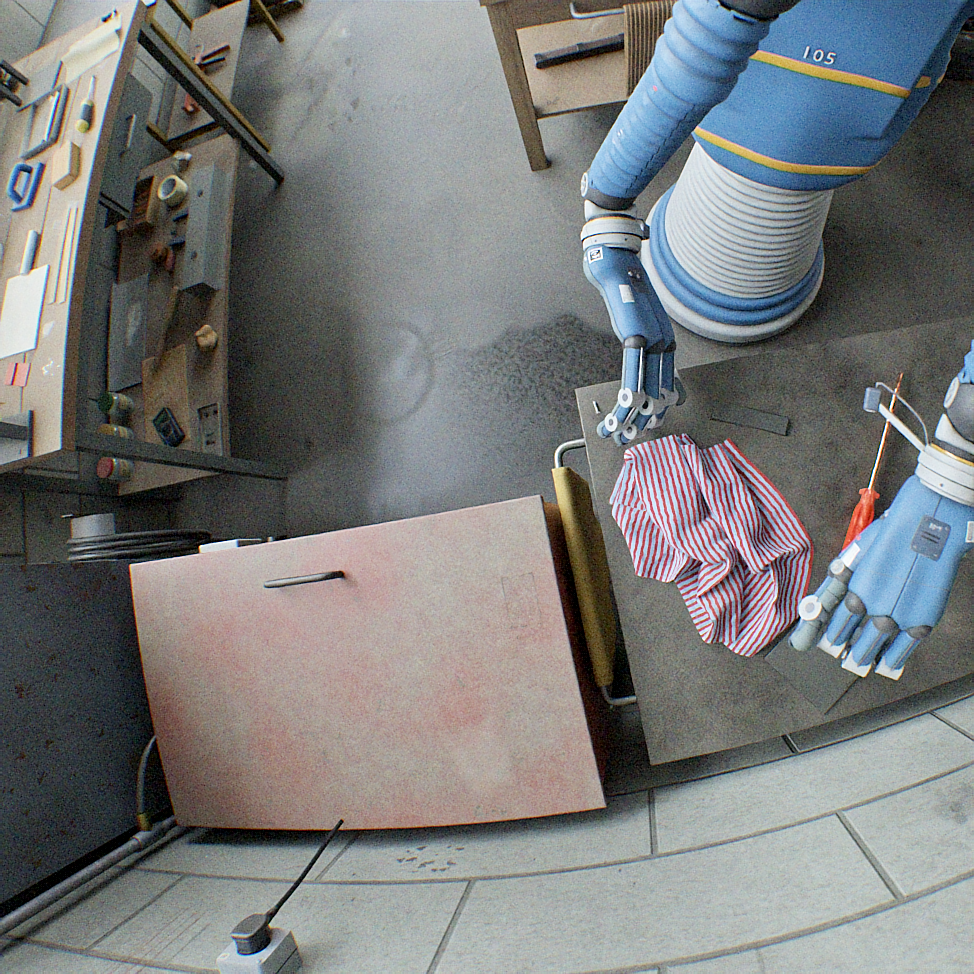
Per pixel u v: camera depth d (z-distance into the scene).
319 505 1.664
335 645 0.727
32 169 0.891
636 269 0.762
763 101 0.884
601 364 1.750
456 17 2.027
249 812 0.673
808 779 0.717
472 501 1.672
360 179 1.876
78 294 0.869
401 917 0.511
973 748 0.655
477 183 1.867
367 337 1.764
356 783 0.690
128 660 0.750
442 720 0.711
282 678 0.716
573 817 0.740
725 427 0.855
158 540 1.034
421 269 1.807
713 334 1.674
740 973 0.377
